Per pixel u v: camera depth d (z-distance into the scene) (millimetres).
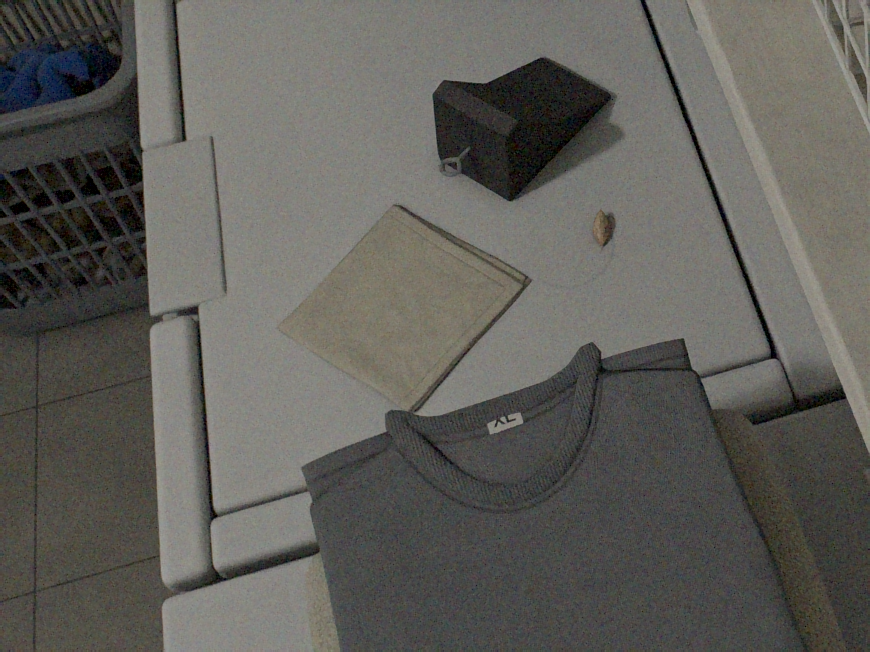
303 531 1080
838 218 531
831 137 556
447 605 890
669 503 931
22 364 2213
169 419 1143
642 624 881
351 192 1290
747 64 582
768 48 587
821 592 934
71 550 2015
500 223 1264
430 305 1208
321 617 937
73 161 2133
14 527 2039
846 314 504
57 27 2288
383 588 895
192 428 1139
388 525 925
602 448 961
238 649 1023
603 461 955
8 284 2301
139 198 2325
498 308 1204
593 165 1304
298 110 1354
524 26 1419
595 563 908
